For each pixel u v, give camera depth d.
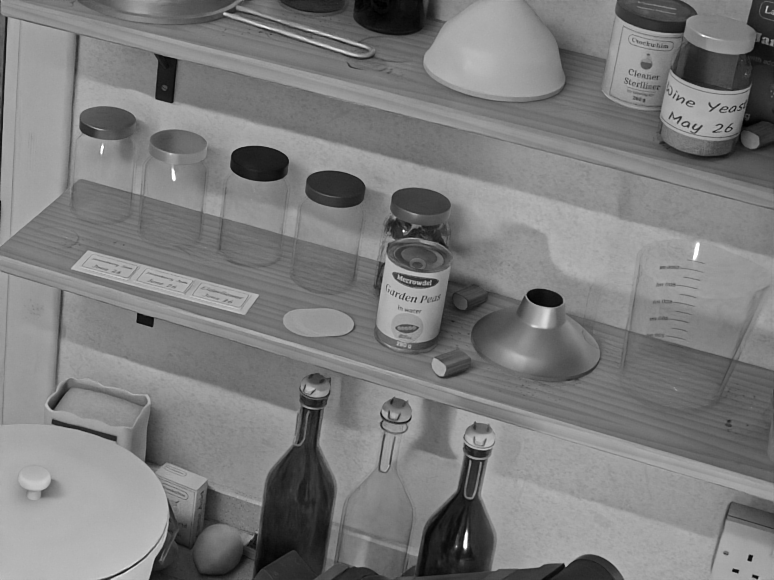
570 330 1.894
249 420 2.226
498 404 1.819
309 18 1.884
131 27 1.821
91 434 1.991
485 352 1.891
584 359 1.883
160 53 1.812
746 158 1.670
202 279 1.989
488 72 1.733
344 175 1.975
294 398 2.187
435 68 1.769
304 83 1.761
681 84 1.635
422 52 1.829
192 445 2.276
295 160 2.057
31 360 2.301
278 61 1.776
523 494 2.110
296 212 2.083
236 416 2.232
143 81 2.096
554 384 1.859
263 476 2.251
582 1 1.848
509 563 2.156
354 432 2.170
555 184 1.941
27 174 2.189
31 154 2.175
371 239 2.057
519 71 1.733
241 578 2.197
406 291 1.855
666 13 1.724
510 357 1.874
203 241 2.065
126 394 2.233
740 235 1.880
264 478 2.252
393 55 1.815
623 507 2.064
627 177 1.905
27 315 2.275
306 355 1.885
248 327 1.908
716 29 1.625
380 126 1.997
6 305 2.305
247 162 1.983
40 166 2.176
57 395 2.221
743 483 1.741
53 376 2.305
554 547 2.122
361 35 1.855
